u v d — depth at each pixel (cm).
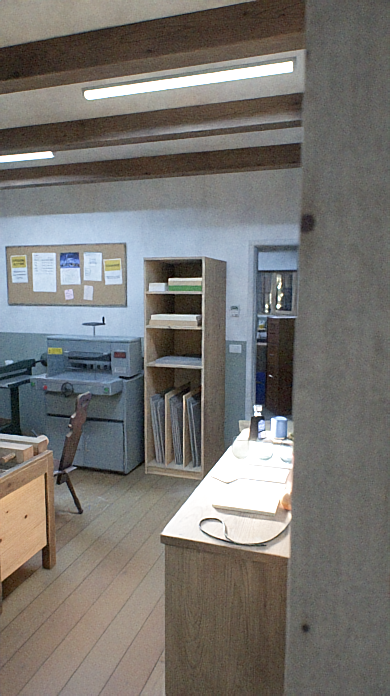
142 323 502.5
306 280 67.3
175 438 435.7
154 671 211.6
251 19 191.3
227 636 148.9
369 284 64.8
